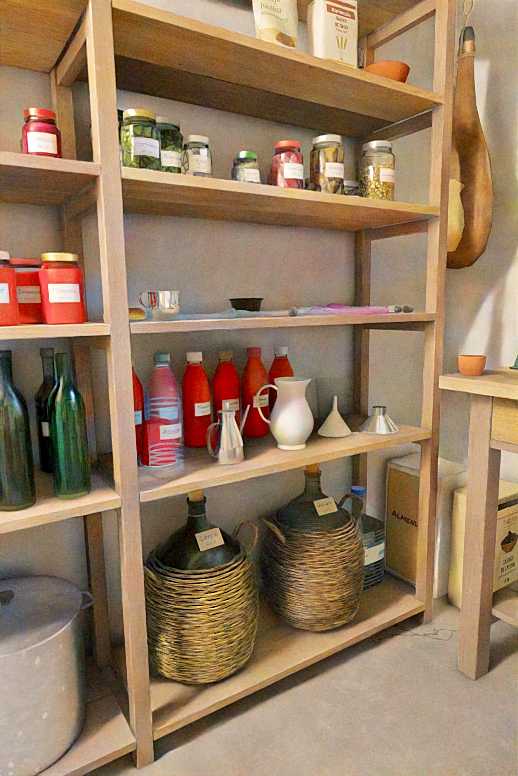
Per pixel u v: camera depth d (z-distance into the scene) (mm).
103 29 956
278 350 1585
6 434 1172
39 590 1217
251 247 1591
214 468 1267
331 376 1831
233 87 1320
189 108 1431
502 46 1744
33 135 983
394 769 1186
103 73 965
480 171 1602
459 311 1987
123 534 1103
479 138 1610
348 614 1551
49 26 1020
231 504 1671
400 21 1557
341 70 1251
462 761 1204
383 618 1621
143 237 1407
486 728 1296
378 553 1779
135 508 1110
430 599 1713
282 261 1659
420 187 1949
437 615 1766
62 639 1108
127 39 1075
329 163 1344
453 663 1531
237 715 1350
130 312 1272
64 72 1145
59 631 1093
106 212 1000
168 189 1109
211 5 1427
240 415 1647
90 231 1331
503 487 1791
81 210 1143
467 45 1610
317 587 1485
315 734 1287
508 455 1876
